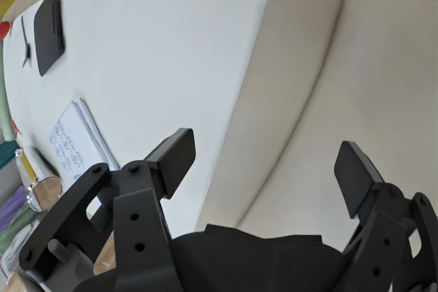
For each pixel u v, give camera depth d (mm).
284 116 134
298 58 109
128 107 170
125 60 144
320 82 114
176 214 238
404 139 74
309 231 149
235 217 209
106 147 207
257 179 171
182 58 132
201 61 129
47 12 115
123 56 143
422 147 62
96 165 63
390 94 76
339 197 122
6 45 202
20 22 145
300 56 108
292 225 161
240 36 112
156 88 151
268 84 125
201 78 136
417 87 56
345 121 106
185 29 119
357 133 102
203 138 163
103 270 917
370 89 86
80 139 204
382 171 92
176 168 84
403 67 61
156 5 112
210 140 162
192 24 116
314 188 136
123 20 124
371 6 60
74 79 174
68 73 172
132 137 189
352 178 63
